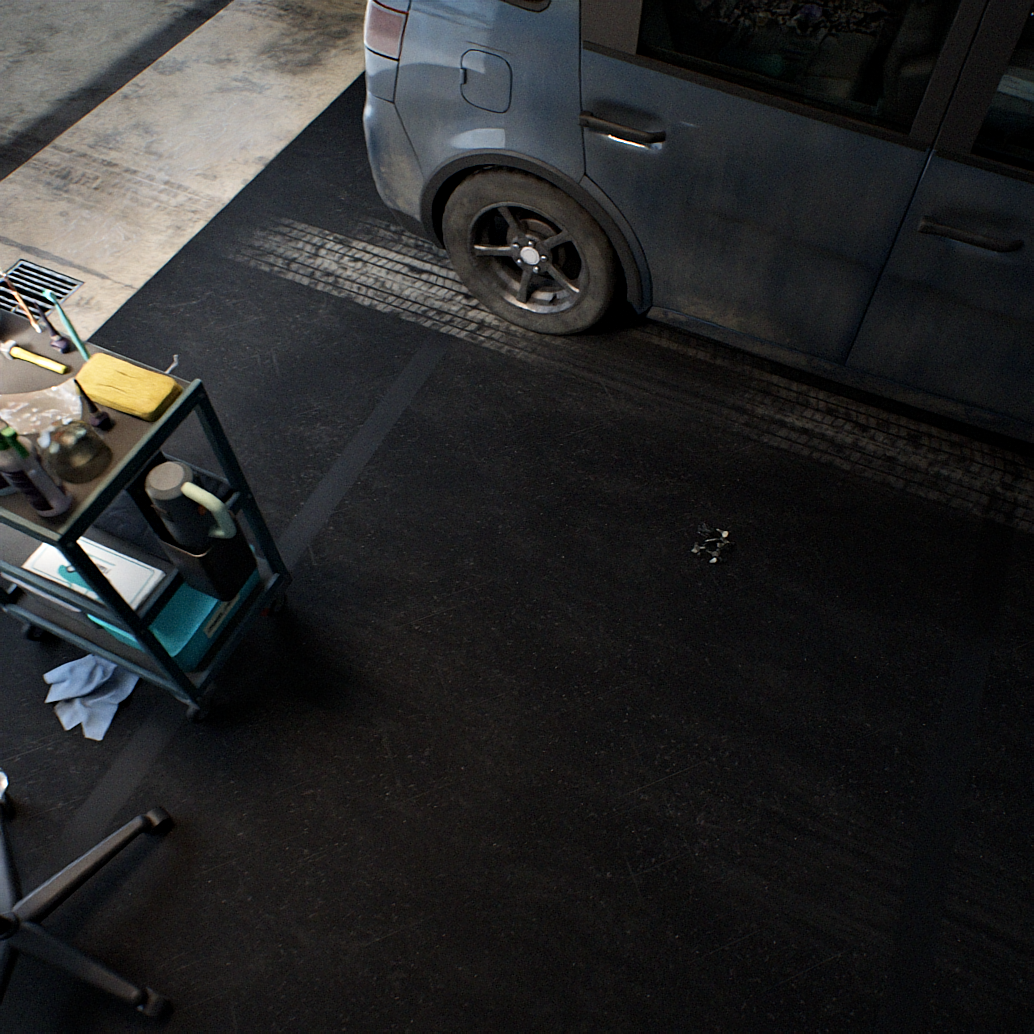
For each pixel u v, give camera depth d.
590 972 1.875
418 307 3.021
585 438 2.694
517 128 2.343
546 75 2.214
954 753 2.137
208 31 4.054
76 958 1.784
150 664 2.112
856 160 2.012
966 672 2.255
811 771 2.114
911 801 2.073
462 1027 1.819
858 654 2.286
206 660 2.117
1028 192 1.905
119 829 1.950
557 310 2.809
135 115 3.679
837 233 2.146
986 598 2.375
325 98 3.744
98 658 2.289
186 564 1.721
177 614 2.184
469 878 1.983
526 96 2.273
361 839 2.032
